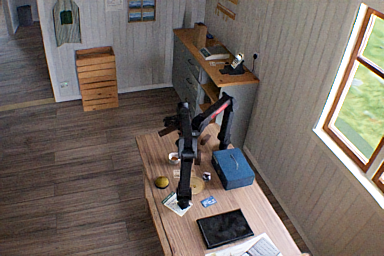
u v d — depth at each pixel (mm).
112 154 3007
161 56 3819
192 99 3329
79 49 3357
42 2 2826
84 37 3280
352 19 1540
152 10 3360
